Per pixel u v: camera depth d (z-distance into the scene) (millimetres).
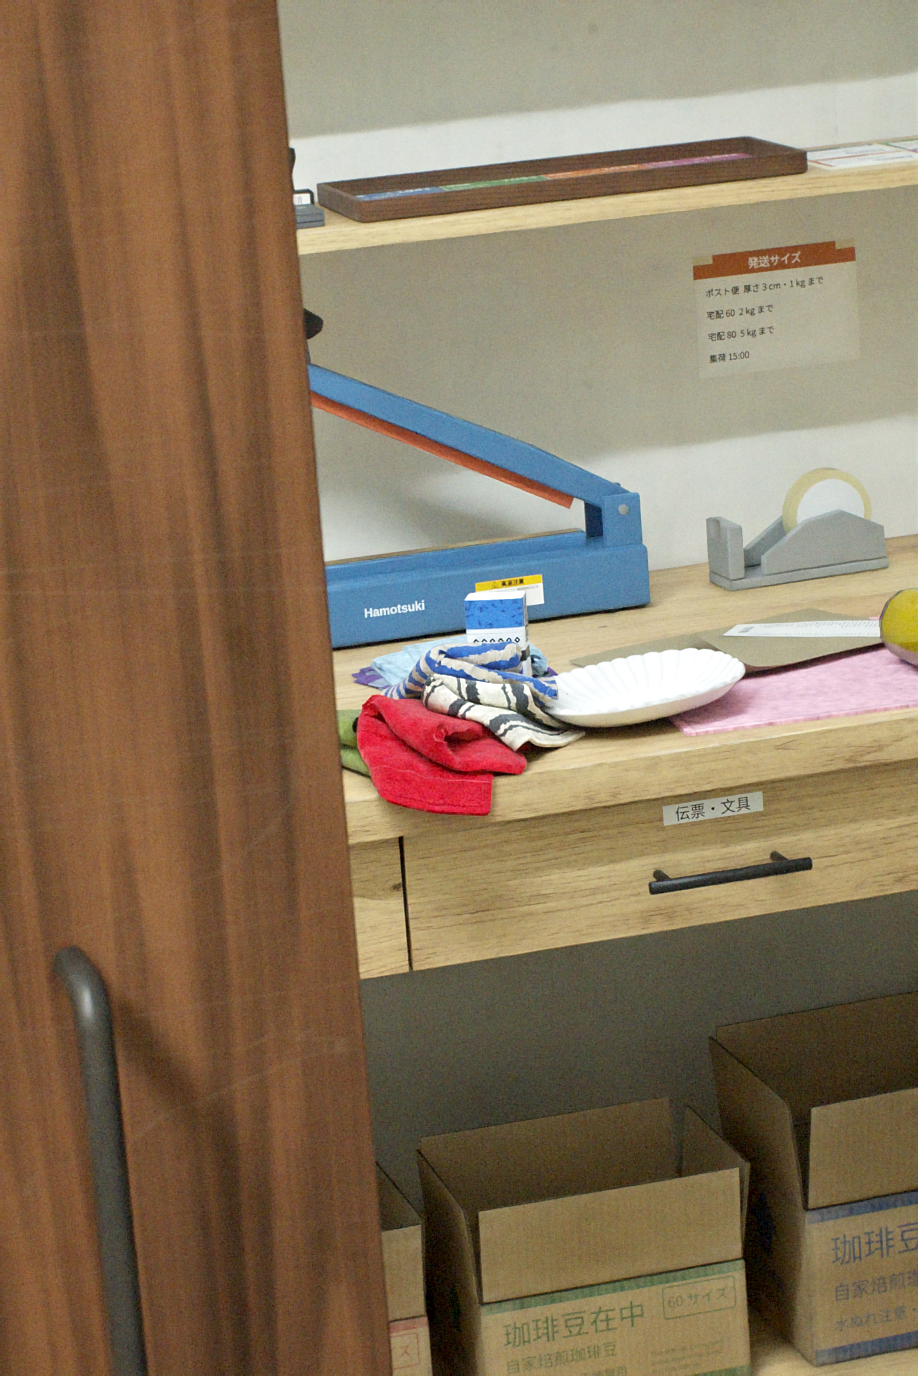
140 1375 1291
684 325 4249
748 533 4321
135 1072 1312
